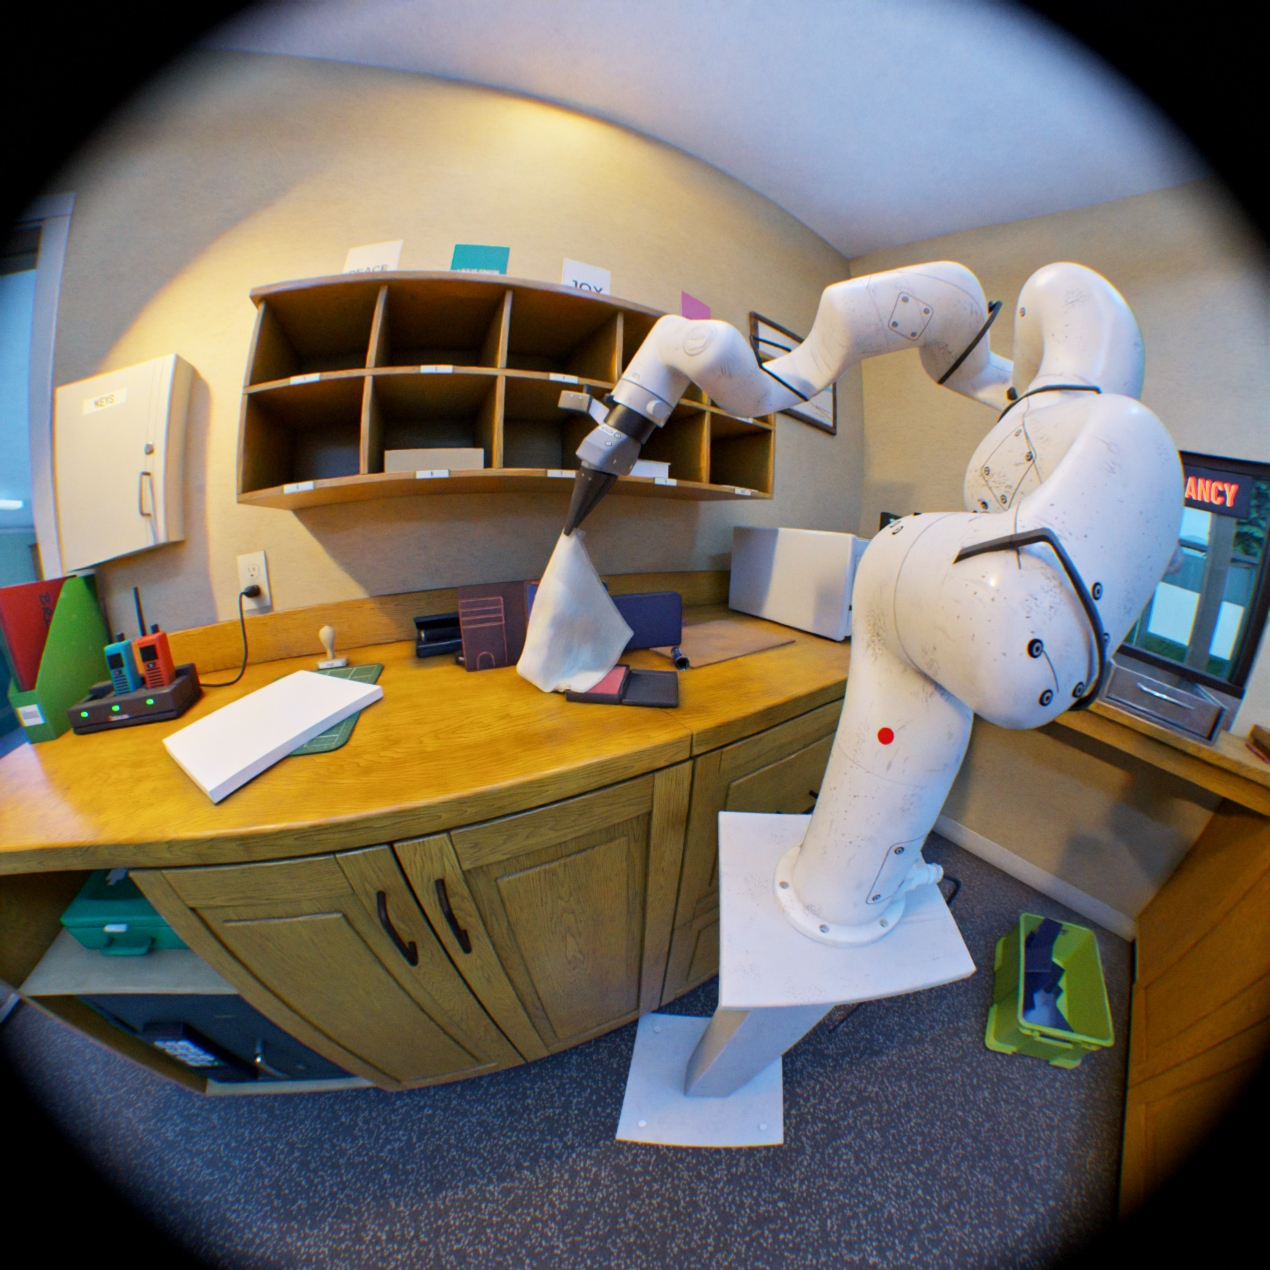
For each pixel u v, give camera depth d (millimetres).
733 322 909
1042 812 857
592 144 480
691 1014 732
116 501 248
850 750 223
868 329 236
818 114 317
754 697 514
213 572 479
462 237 501
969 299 163
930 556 144
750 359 322
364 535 649
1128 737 460
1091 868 617
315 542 597
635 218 653
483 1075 515
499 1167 286
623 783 403
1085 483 74
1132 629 4310
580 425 696
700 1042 511
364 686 463
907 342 234
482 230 513
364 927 290
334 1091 330
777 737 529
